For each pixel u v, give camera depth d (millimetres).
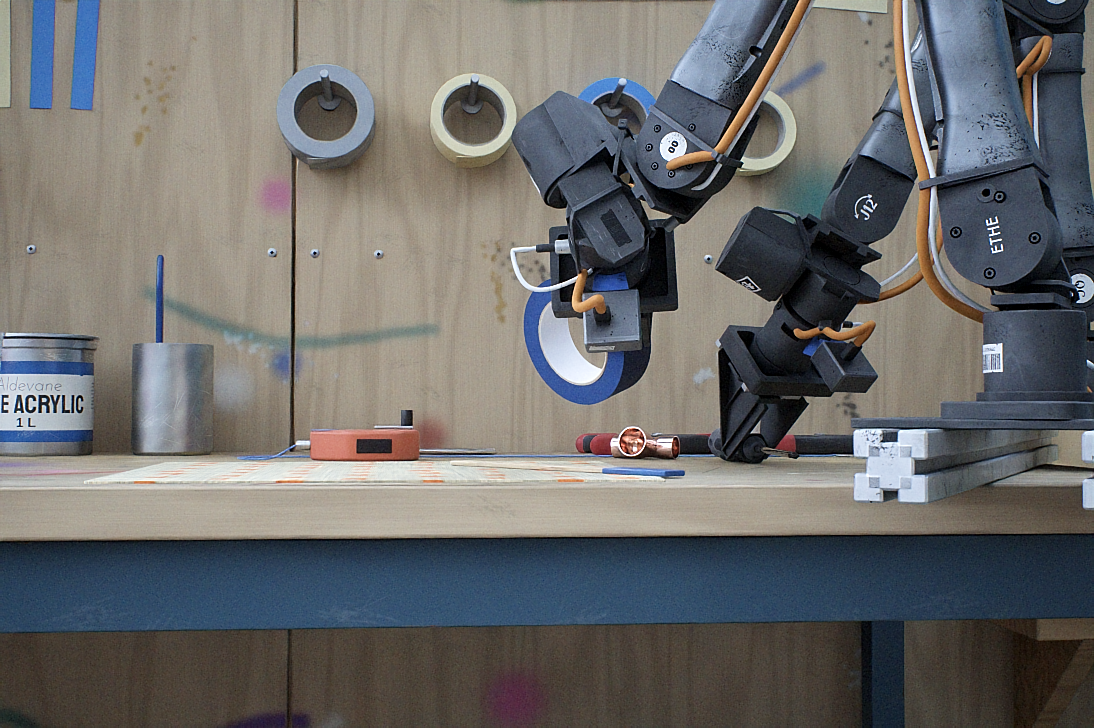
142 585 897
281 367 1565
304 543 909
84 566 893
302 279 1572
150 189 1557
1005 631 1648
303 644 1559
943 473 758
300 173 1575
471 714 1577
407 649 1571
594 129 977
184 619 899
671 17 1628
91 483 896
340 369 1573
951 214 832
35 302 1539
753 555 941
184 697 1543
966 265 826
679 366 1616
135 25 1561
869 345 1641
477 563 921
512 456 1403
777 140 1637
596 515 905
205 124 1566
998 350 818
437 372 1585
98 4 1556
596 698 1593
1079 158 1181
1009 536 961
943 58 839
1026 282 831
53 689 1528
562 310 1049
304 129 1577
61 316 1542
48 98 1547
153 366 1414
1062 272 852
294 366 1627
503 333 1595
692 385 1617
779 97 1609
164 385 1412
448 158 1574
